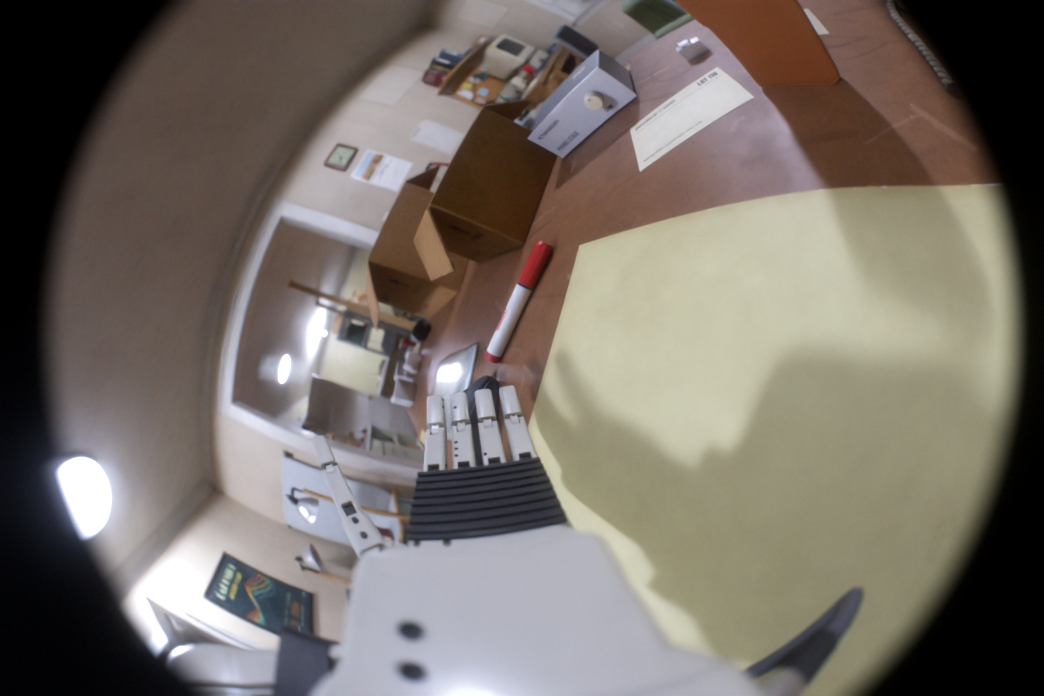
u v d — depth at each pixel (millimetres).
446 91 2023
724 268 125
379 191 1803
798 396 77
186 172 332
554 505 124
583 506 157
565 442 193
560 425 204
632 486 135
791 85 69
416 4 1242
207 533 441
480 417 222
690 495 105
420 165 1946
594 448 168
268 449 1321
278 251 2129
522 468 157
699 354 127
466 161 331
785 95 78
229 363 1194
